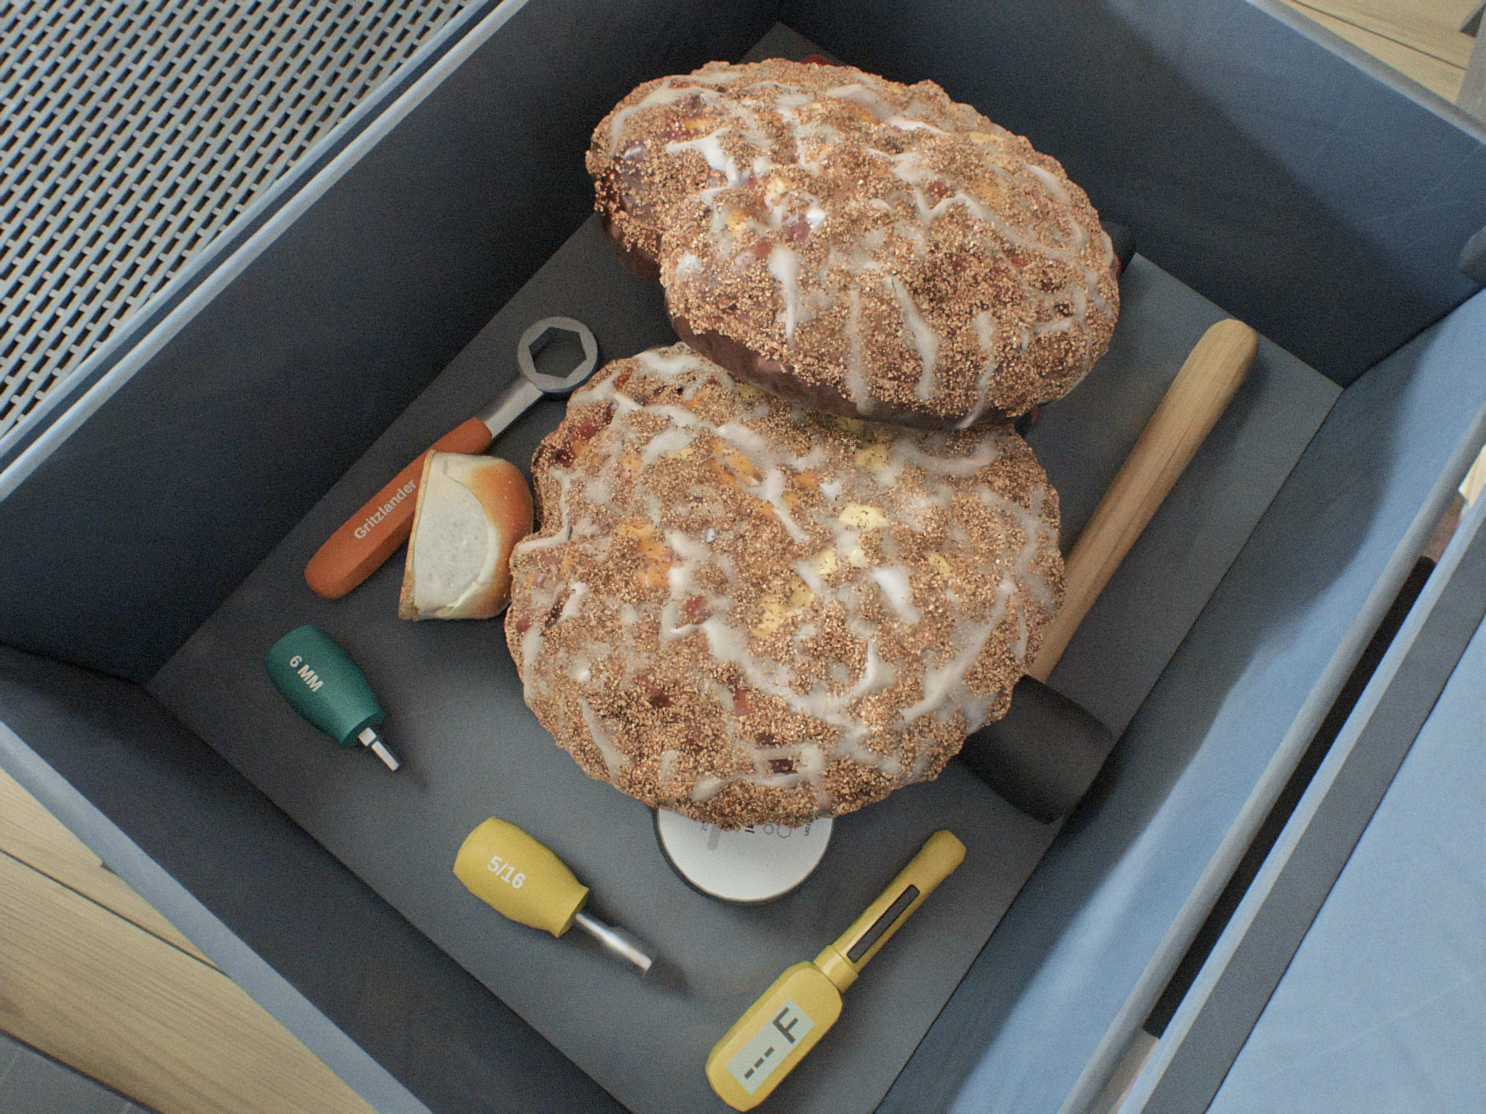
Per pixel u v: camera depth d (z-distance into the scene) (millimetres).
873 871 481
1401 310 497
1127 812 424
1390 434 444
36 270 1137
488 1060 376
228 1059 932
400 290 467
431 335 514
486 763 489
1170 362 561
